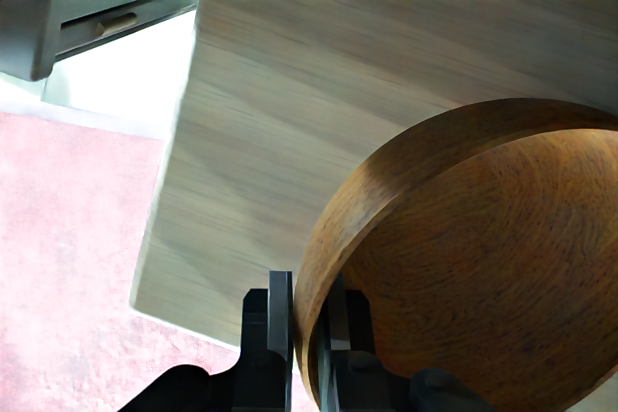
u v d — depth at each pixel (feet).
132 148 4.384
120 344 4.710
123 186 4.452
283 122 1.146
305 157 1.153
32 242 4.649
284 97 1.137
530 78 1.067
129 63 4.283
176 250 1.229
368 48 1.097
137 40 4.243
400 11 1.077
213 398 0.779
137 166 4.406
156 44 4.229
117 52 4.281
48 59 1.663
